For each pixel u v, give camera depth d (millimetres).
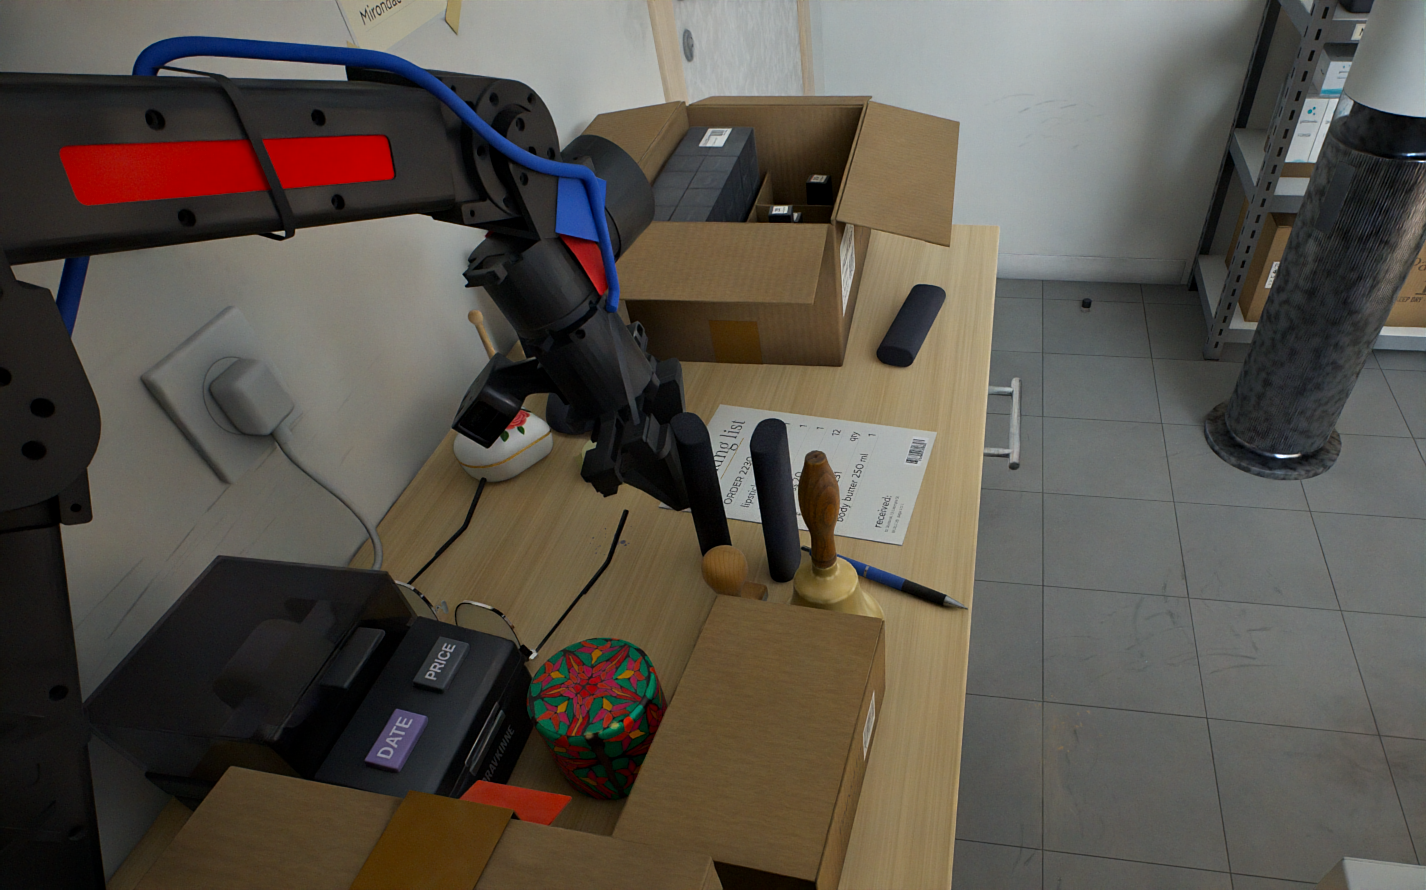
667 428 531
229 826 341
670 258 711
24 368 251
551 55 913
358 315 664
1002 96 2274
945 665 580
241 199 307
